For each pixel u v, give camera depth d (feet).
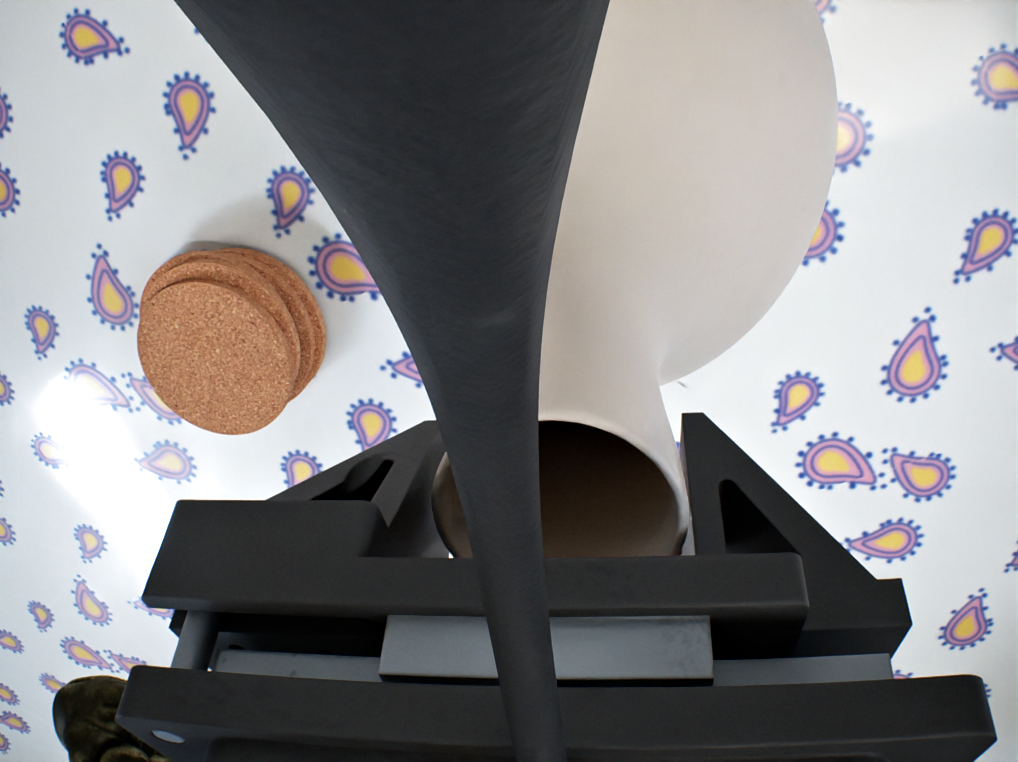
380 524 0.359
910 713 0.256
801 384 1.434
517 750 0.225
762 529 0.426
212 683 0.300
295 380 1.525
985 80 1.134
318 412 1.625
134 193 1.451
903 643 1.694
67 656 2.205
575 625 0.309
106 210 1.477
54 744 2.491
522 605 0.182
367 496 0.447
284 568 0.335
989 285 1.288
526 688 0.206
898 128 1.195
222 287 1.386
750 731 0.262
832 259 1.316
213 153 1.391
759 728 0.262
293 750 0.290
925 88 1.158
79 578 2.014
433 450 0.467
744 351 1.421
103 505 1.861
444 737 0.276
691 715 0.269
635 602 0.303
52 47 1.331
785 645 0.321
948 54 1.127
